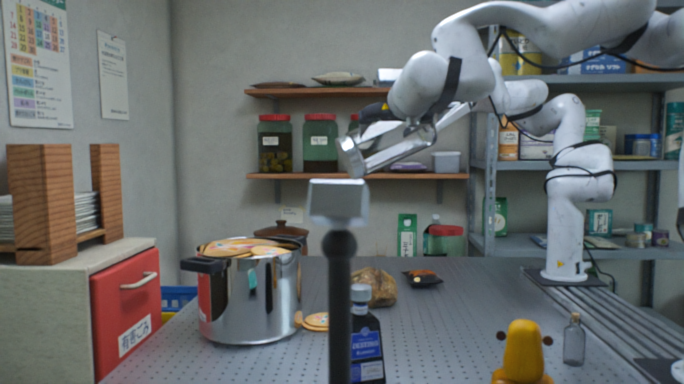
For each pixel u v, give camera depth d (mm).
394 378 969
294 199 2605
